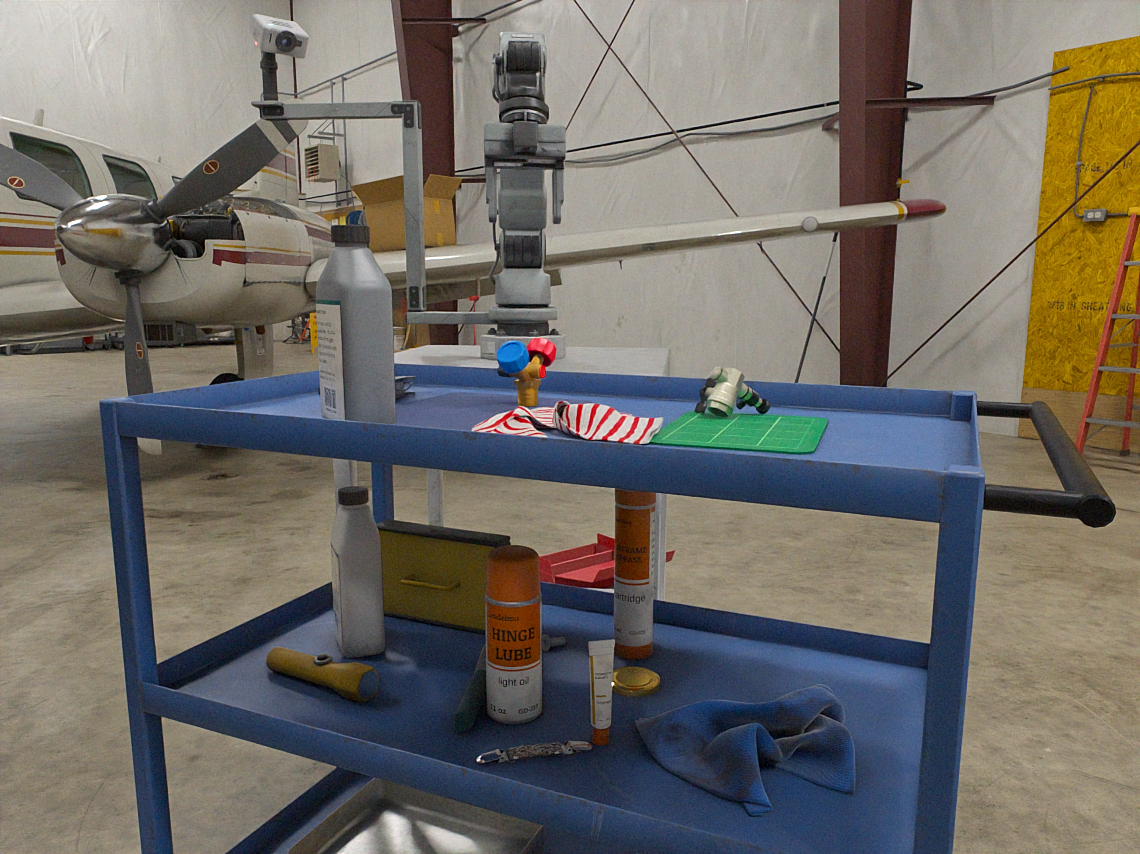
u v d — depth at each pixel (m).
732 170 7.466
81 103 12.609
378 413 0.926
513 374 1.146
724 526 3.673
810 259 6.946
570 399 1.234
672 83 7.924
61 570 3.096
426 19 10.029
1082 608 2.761
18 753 1.901
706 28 7.544
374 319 0.908
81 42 12.512
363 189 4.964
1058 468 0.718
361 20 12.435
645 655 1.182
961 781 1.804
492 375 1.360
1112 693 2.192
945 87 5.963
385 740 0.970
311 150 13.072
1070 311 5.451
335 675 1.064
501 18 9.871
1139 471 4.760
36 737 1.968
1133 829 1.648
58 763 1.862
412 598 1.302
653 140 8.173
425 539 1.275
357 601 1.166
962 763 1.872
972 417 0.972
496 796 0.844
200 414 0.926
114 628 2.583
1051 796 1.752
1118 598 2.850
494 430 0.942
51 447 5.356
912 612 2.724
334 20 13.118
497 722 1.010
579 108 8.967
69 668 2.317
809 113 6.824
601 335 9.045
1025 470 4.777
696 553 3.308
